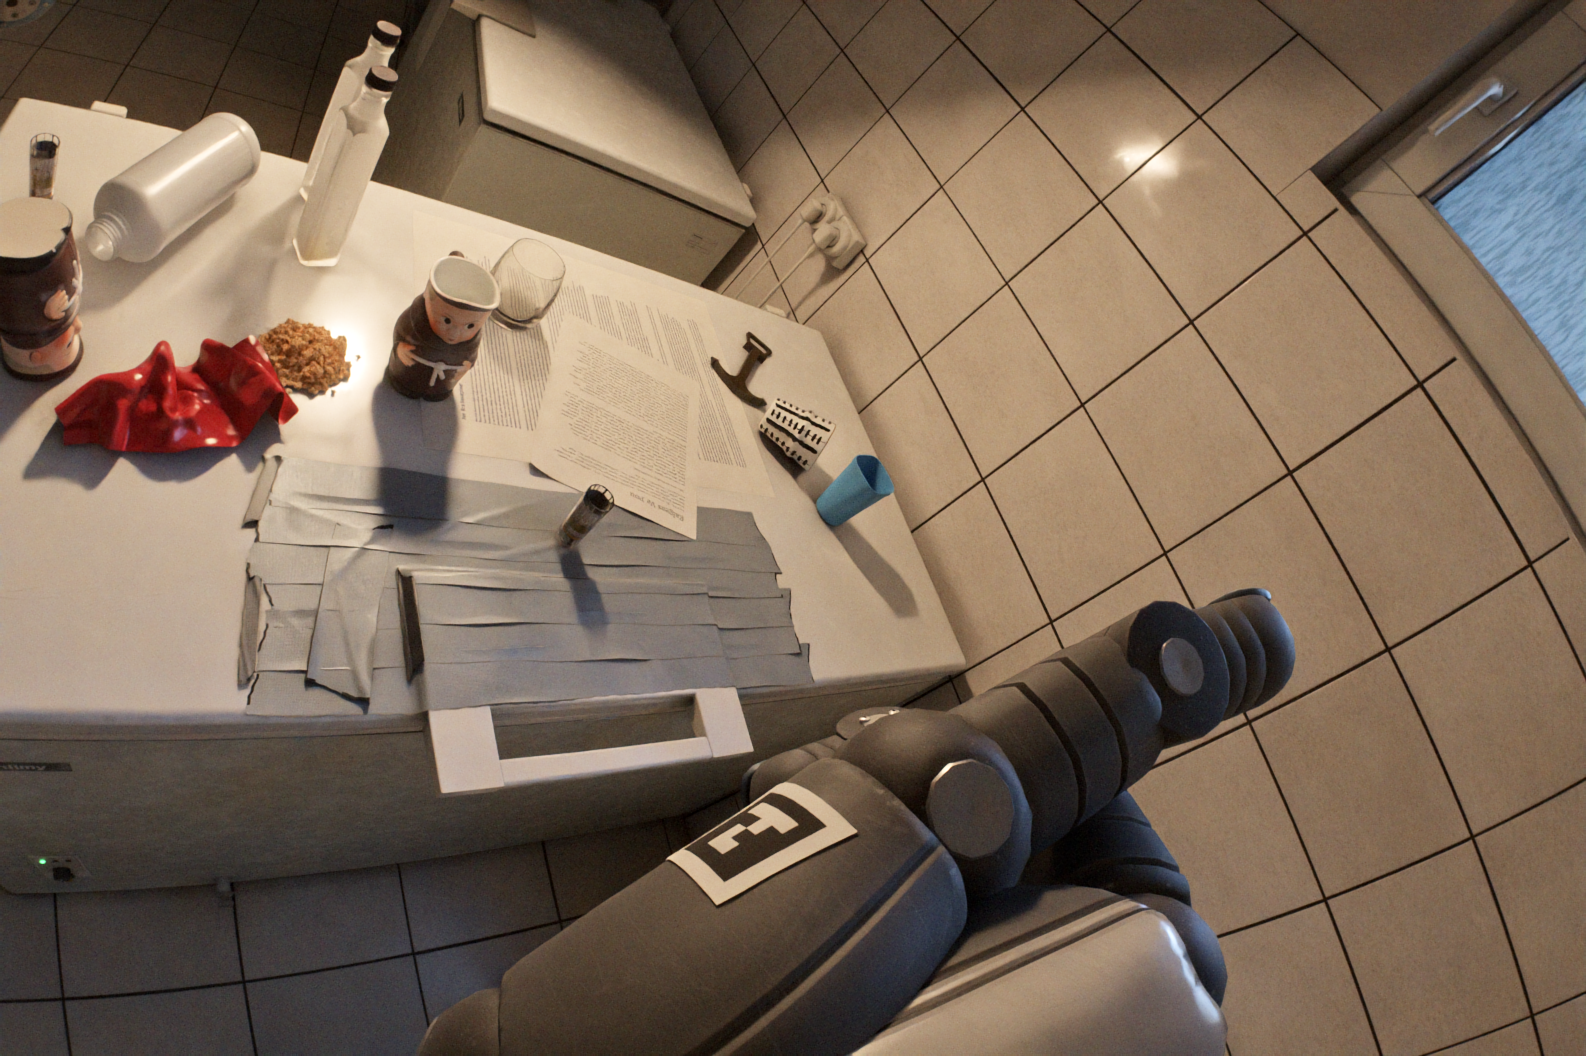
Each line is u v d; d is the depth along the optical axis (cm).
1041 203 112.3
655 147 140.7
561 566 72.6
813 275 147.9
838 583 101.9
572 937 7.8
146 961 80.9
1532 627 62.2
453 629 60.2
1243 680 12.0
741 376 111.0
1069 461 107.2
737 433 104.7
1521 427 67.6
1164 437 97.0
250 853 80.4
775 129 160.3
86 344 47.7
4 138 46.6
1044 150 112.1
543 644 65.6
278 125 184.1
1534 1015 53.8
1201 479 93.0
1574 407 62.5
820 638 93.4
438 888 120.7
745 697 82.4
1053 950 7.9
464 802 87.5
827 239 136.6
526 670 63.0
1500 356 69.3
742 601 87.5
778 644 87.7
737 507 96.2
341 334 67.8
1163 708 11.0
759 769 15.7
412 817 86.8
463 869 125.8
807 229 150.2
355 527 59.1
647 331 103.4
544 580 69.3
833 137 146.9
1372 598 76.3
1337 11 78.2
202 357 54.3
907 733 9.9
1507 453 65.4
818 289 146.6
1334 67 79.0
